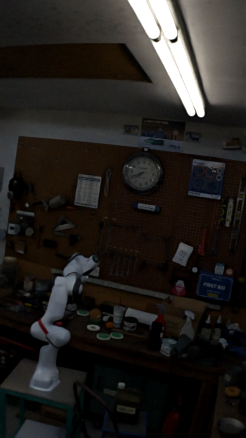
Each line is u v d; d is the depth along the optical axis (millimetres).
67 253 3407
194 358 2436
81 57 1786
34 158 3446
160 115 3002
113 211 3250
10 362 3019
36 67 2045
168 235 3117
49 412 2870
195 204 3038
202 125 3009
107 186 3221
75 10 1220
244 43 1283
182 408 2505
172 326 2836
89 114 3297
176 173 3071
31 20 1339
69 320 2843
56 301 2153
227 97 2106
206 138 3005
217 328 2733
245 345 2798
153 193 3137
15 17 1313
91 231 3320
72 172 3346
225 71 1655
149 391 2629
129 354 2540
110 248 3275
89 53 1710
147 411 2642
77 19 1302
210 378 2376
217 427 1690
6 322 2835
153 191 3110
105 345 2567
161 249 3141
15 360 3011
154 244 3157
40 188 3451
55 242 3405
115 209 3243
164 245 3132
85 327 2789
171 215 3101
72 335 2640
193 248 3060
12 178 3410
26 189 3466
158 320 2736
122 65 1840
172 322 2835
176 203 3084
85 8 1196
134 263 3194
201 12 1101
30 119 3479
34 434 2213
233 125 2891
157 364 2483
